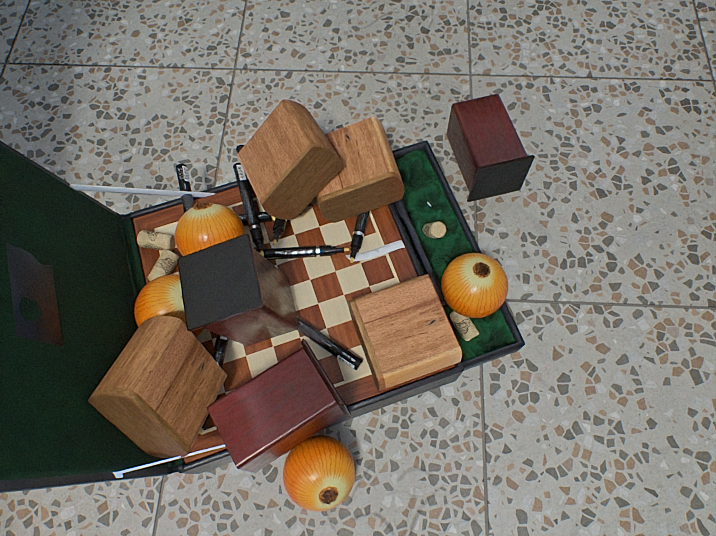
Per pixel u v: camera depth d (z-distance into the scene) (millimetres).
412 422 679
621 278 748
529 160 730
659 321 723
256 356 648
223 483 655
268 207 642
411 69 894
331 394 547
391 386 605
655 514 634
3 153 531
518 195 800
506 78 884
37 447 424
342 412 592
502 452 664
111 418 516
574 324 724
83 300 558
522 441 668
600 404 683
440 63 898
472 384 696
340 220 703
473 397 689
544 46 908
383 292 615
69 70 906
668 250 763
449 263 679
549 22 928
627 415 678
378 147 665
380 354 588
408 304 609
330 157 625
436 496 646
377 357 586
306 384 553
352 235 696
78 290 557
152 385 503
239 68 902
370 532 632
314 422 552
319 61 904
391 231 708
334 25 934
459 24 930
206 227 622
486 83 881
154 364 509
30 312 477
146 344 525
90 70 905
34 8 961
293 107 650
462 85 880
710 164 815
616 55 898
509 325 693
